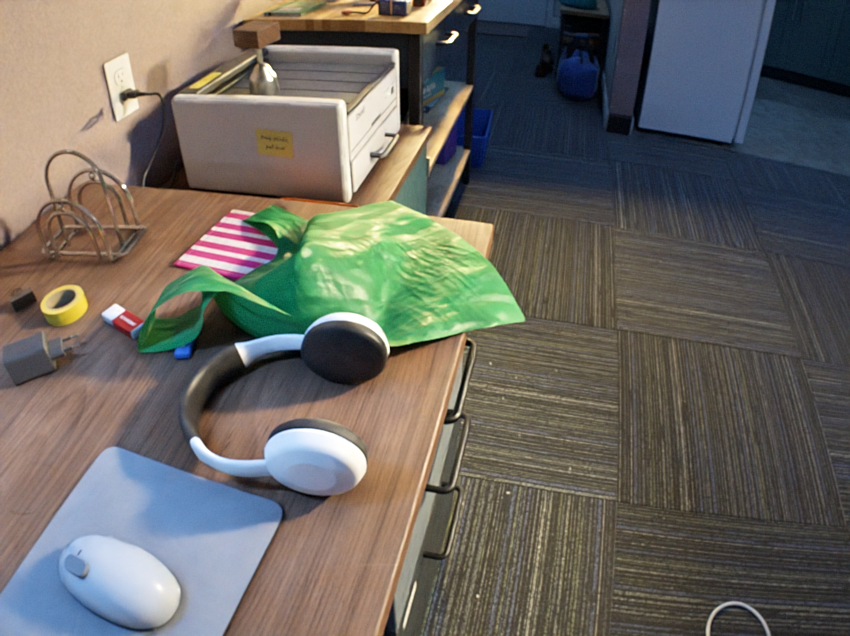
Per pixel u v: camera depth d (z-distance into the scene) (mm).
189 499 464
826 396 1530
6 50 703
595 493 1318
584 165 2617
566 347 1697
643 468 1369
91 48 881
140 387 565
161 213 829
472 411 1513
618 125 2898
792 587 1096
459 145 2505
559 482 1344
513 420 1490
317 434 436
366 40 1319
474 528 1254
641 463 1380
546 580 1155
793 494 1284
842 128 3313
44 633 359
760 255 2089
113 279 705
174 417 537
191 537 437
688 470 1359
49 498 457
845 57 3700
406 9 1274
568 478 1352
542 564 1184
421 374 586
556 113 3113
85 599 368
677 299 1873
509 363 1647
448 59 3871
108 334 625
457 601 1122
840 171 2759
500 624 1083
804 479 1315
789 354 1669
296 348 579
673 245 2122
